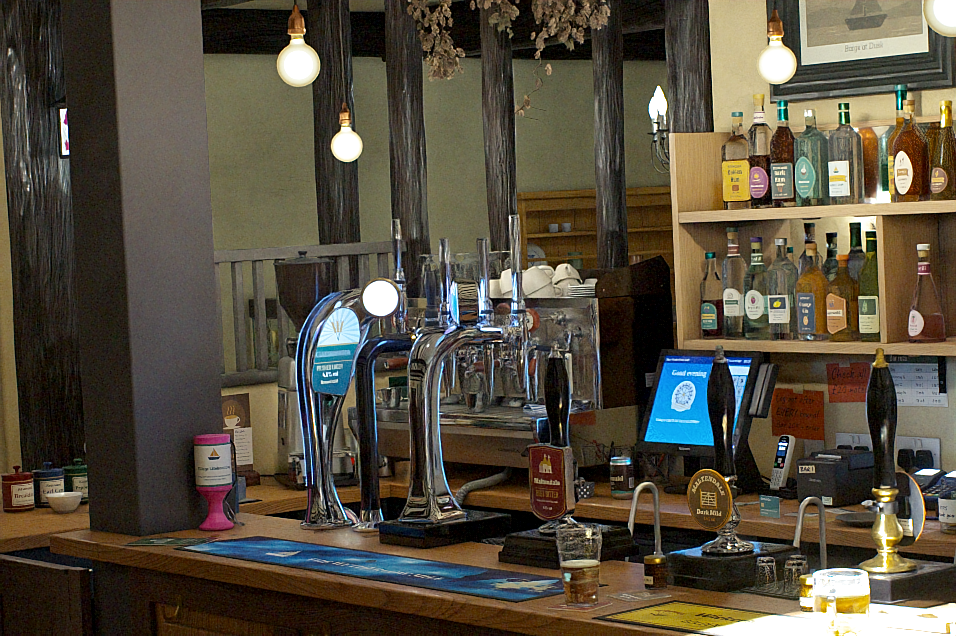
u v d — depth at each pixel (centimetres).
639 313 678.8
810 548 621.8
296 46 509.3
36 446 811.9
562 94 1235.6
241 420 717.9
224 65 1098.4
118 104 555.3
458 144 1190.1
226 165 1099.5
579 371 675.5
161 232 563.2
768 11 646.0
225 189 1099.2
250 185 1108.3
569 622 420.0
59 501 669.1
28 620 599.7
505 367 701.7
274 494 692.4
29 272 805.8
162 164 563.2
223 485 562.7
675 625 406.0
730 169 637.3
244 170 1106.0
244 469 718.8
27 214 803.5
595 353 669.2
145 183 560.2
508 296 702.3
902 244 599.0
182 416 567.4
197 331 570.0
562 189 1236.0
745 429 622.5
